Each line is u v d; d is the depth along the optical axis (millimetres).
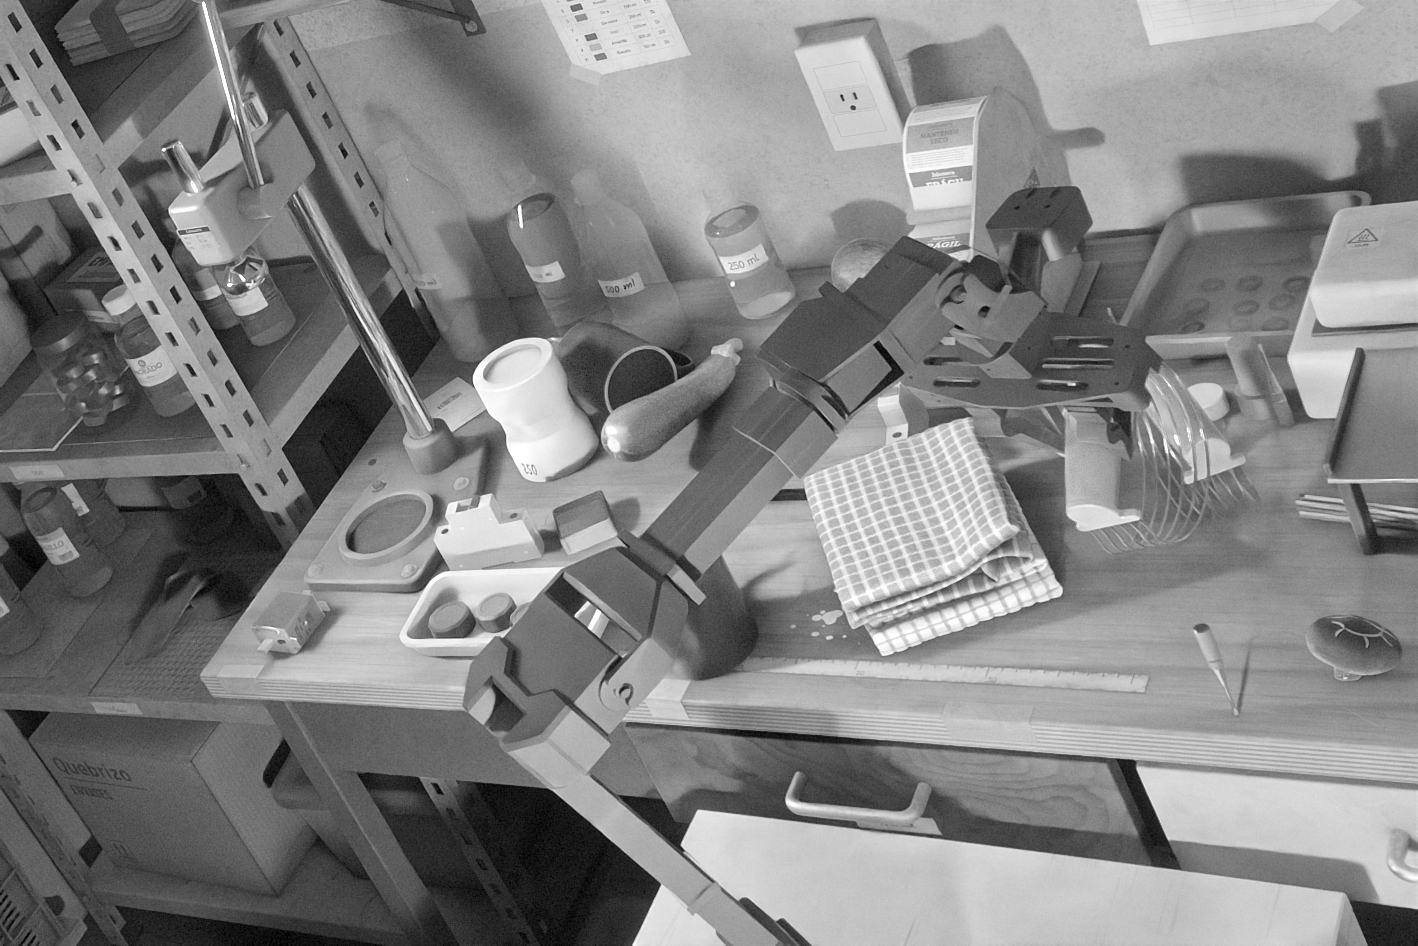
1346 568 1487
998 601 1578
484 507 1897
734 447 1242
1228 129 1831
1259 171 1841
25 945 2815
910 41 1924
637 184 2183
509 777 1926
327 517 2139
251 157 1858
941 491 1631
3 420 2492
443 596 1912
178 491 2781
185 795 2723
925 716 1542
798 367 1235
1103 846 1546
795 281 2108
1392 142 1771
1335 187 1818
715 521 1212
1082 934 1457
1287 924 1400
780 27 1982
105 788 2836
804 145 2050
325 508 2155
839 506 1669
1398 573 1465
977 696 1534
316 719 2029
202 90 2419
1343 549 1503
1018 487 1702
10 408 2512
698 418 1983
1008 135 1804
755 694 1637
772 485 1220
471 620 1862
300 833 2796
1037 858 1523
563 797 1223
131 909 3078
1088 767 1504
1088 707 1481
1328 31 1739
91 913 2996
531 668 1222
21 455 2399
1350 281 1547
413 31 2206
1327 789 1410
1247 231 1841
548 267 2153
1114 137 1886
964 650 1578
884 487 1663
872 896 1559
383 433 2228
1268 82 1789
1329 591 1477
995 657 1558
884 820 1591
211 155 2479
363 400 2617
